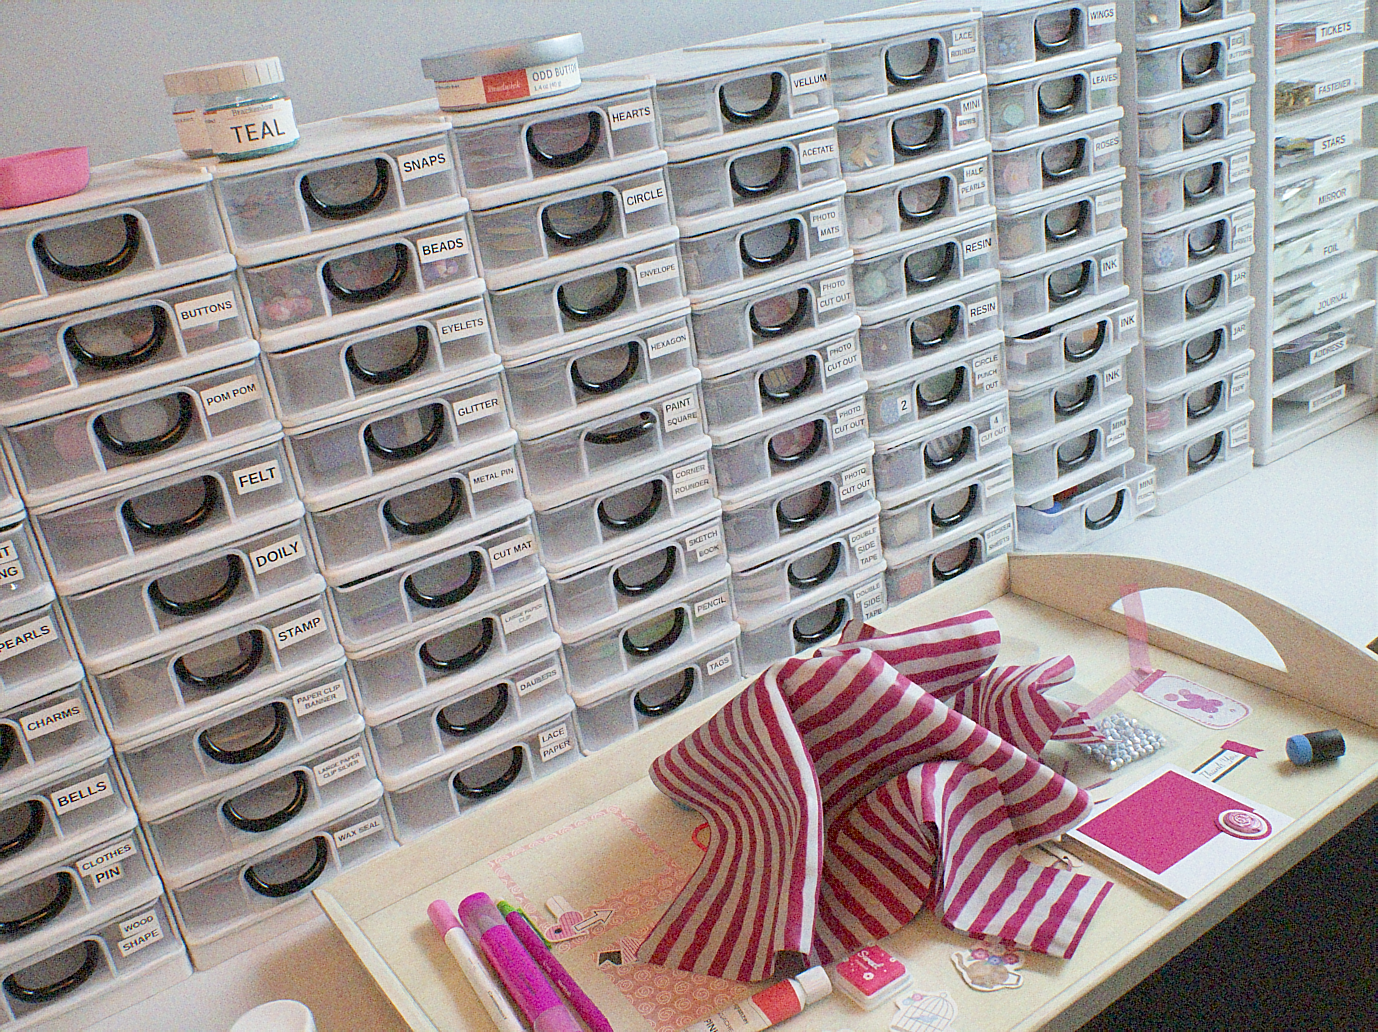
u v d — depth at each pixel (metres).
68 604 0.647
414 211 0.681
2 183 0.602
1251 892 0.645
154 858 0.702
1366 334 1.166
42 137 0.766
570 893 0.720
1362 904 0.869
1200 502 1.074
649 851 0.744
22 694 0.633
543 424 0.751
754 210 0.791
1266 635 0.800
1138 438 1.049
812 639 0.904
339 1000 0.683
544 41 0.715
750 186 0.793
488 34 0.893
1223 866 0.651
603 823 0.776
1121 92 0.956
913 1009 0.604
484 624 0.767
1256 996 0.979
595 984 0.652
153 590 0.659
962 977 0.619
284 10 0.820
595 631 0.803
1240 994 0.992
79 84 0.769
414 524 0.723
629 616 0.812
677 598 0.829
